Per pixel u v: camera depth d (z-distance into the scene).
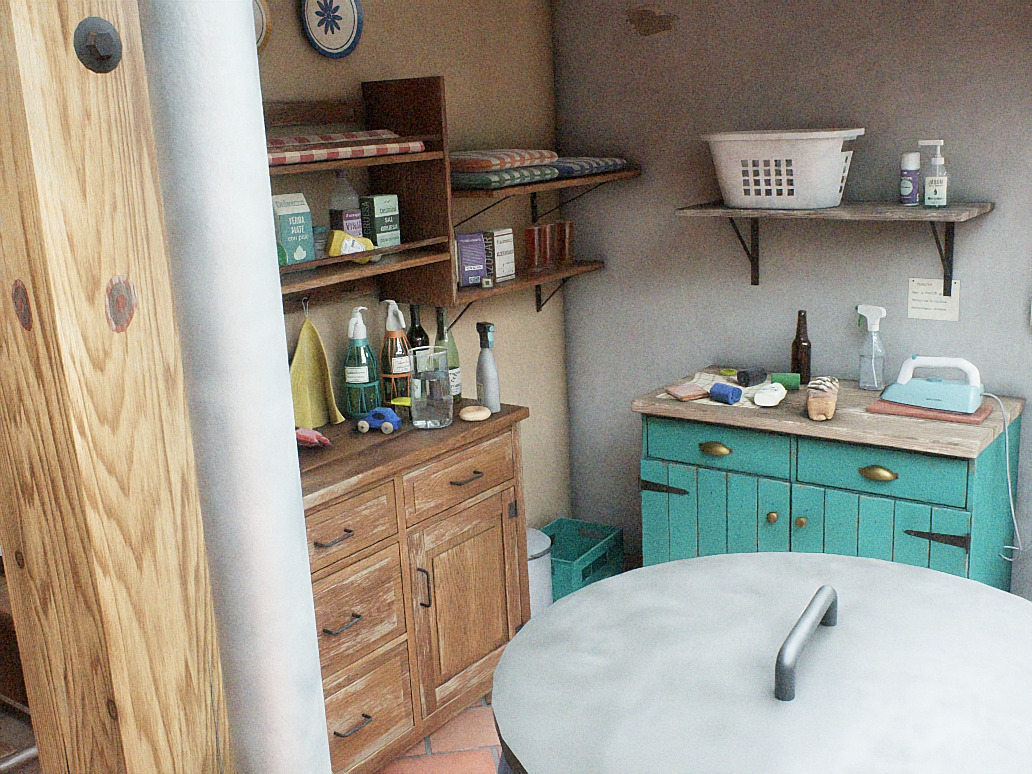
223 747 0.904
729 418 3.220
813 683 0.899
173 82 0.692
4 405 0.826
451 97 3.521
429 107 3.069
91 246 0.762
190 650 0.867
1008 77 3.068
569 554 4.225
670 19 3.630
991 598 1.049
